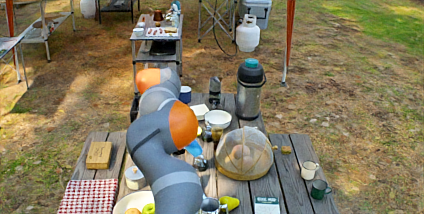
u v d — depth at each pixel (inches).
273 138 100.96
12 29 147.49
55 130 130.18
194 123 44.35
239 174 67.58
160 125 42.84
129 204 60.34
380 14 280.37
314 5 285.16
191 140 44.50
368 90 164.77
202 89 159.35
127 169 65.83
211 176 69.02
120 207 59.01
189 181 38.83
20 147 120.32
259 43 207.12
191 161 72.52
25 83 160.28
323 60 191.14
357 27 244.56
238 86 82.94
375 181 111.85
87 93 153.75
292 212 77.92
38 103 145.65
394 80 175.68
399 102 156.42
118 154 92.84
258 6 218.88
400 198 105.00
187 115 43.92
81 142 124.82
